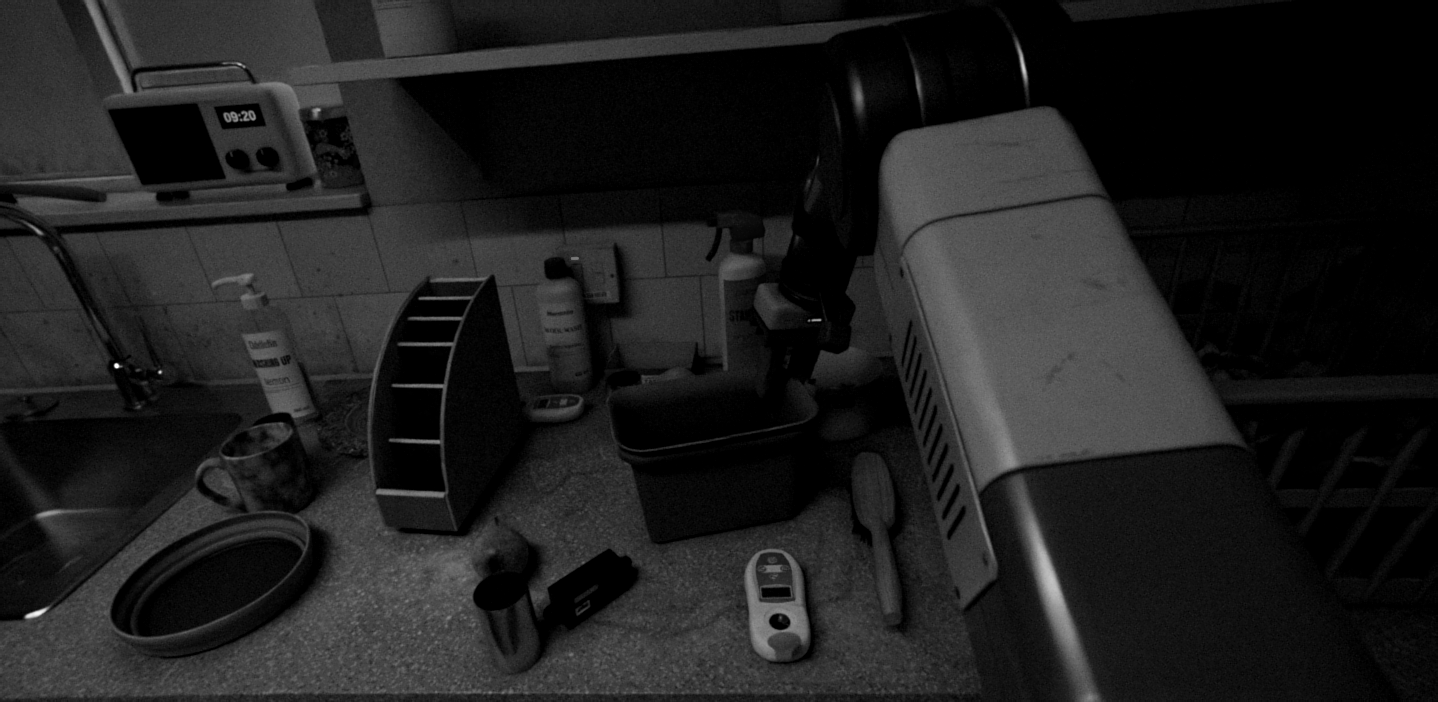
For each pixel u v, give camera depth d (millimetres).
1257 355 839
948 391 213
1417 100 791
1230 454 180
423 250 1046
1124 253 216
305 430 1010
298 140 1052
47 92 1133
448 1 747
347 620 667
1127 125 912
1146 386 193
